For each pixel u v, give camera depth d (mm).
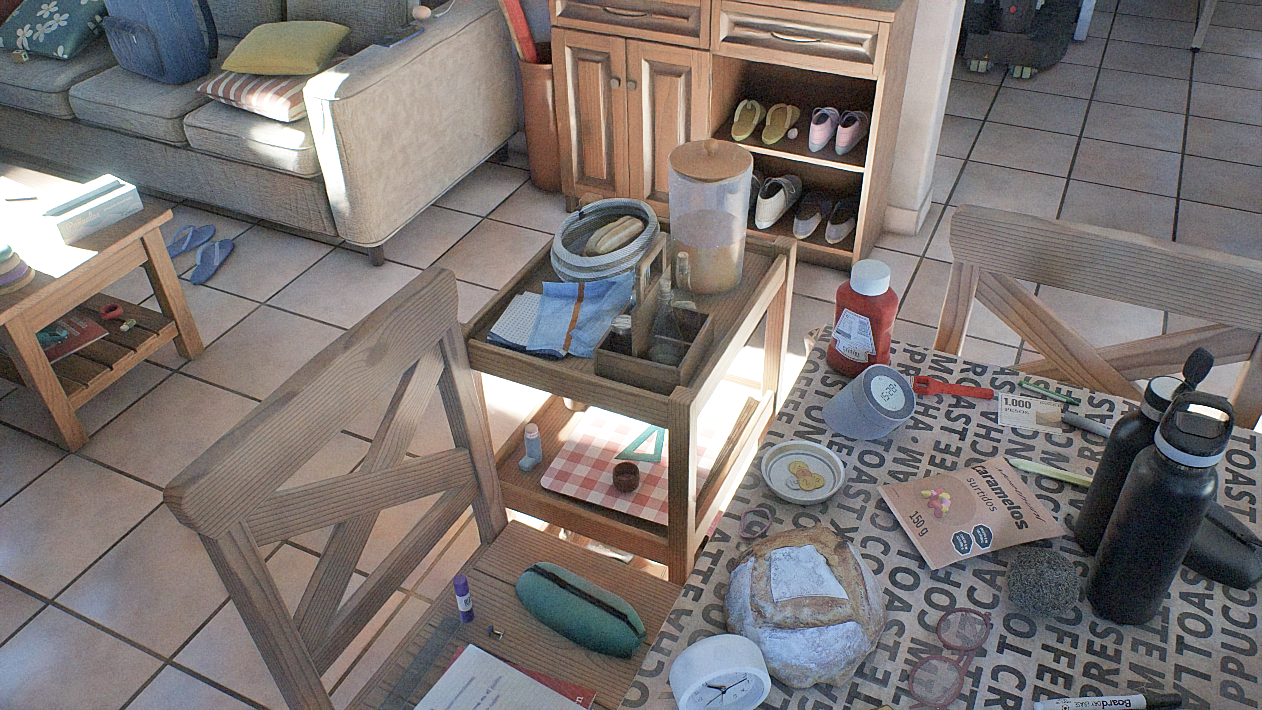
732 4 2535
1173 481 904
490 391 2533
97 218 2345
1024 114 3698
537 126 3180
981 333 2668
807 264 2950
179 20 2978
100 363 2463
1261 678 974
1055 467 1205
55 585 2079
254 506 1093
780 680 977
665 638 1025
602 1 2706
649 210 1646
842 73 2531
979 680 980
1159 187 3251
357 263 3019
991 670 988
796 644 962
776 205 2923
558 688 1334
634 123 2880
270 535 1133
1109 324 2684
